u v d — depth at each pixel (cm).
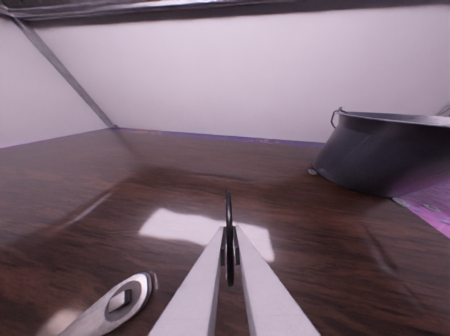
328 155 31.9
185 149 50.2
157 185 29.3
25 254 16.0
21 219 20.4
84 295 12.9
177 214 22.2
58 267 14.9
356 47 37.0
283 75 45.2
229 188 29.1
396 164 21.1
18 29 45.4
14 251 16.3
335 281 14.5
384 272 15.4
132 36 43.7
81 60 52.8
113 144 52.8
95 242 17.6
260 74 46.2
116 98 64.6
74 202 24.0
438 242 19.0
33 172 32.6
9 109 46.5
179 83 53.5
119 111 70.9
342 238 19.2
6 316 11.6
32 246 16.9
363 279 14.8
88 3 37.6
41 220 20.4
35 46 49.4
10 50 44.7
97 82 59.4
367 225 21.3
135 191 27.2
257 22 36.4
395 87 42.6
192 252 16.8
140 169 35.5
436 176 19.8
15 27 44.8
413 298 13.4
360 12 32.2
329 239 19.0
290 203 25.4
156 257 16.2
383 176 23.5
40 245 17.0
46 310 12.0
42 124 54.4
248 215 22.5
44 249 16.6
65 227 19.4
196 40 41.8
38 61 50.6
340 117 28.0
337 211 23.9
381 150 21.5
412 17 31.5
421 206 25.9
